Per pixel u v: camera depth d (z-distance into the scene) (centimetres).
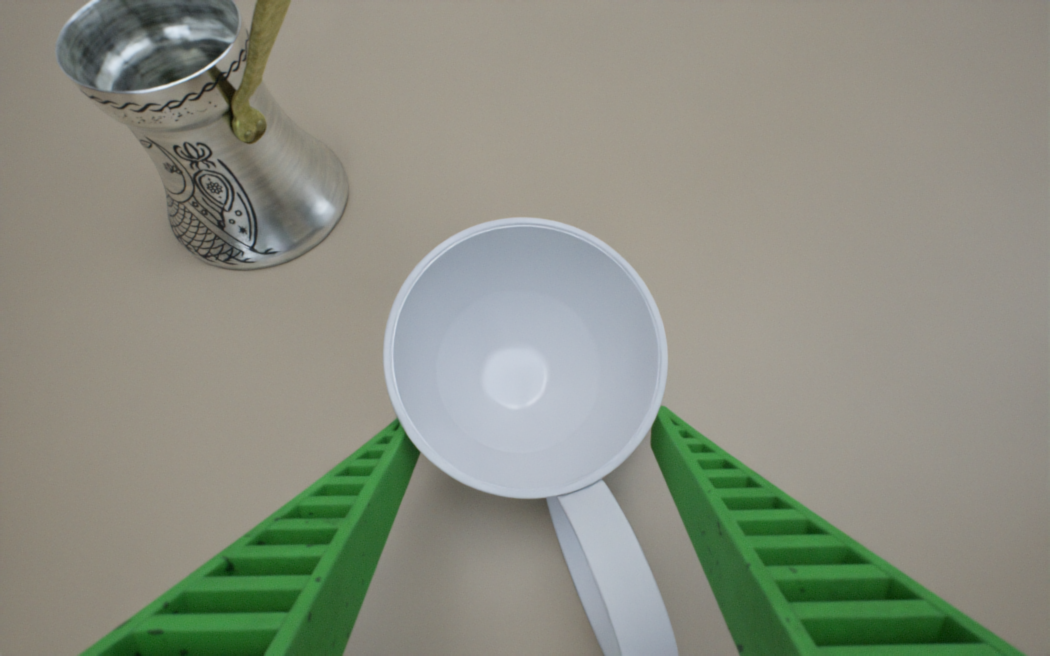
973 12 31.9
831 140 26.9
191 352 20.9
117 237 23.2
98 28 17.9
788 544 9.4
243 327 21.5
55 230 23.3
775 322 22.2
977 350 21.9
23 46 28.3
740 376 21.1
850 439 20.1
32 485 18.6
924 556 18.4
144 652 7.8
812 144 26.8
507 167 25.6
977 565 18.3
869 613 7.8
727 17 31.0
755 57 29.5
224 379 20.5
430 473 19.2
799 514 10.2
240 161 19.5
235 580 8.7
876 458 19.8
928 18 31.5
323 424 19.8
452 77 28.2
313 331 21.5
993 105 28.4
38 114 26.2
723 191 25.3
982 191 25.7
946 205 25.3
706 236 24.1
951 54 30.1
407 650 16.7
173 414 19.8
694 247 23.8
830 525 9.8
